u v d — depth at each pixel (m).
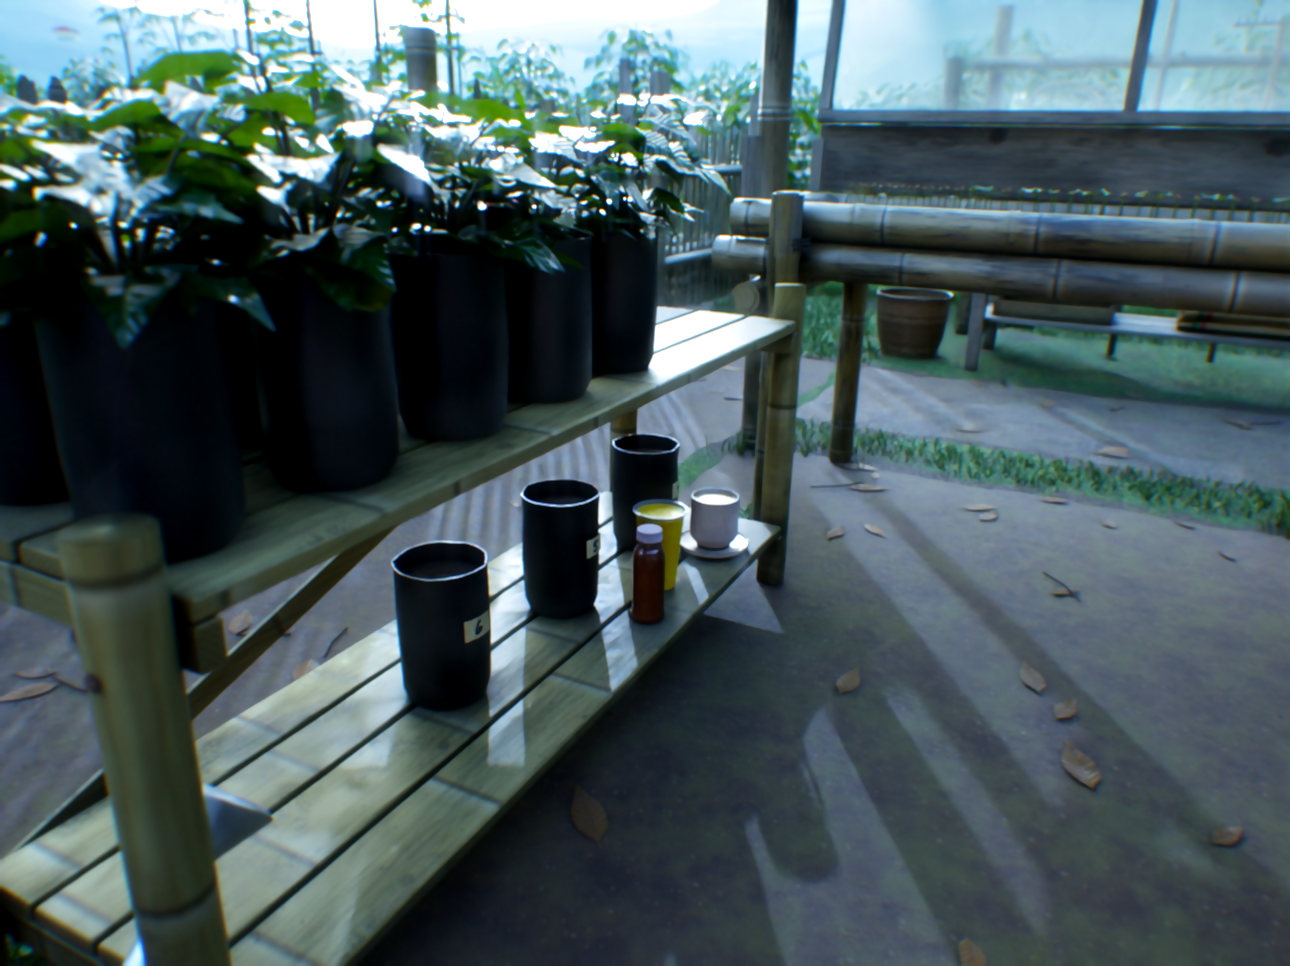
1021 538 2.245
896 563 2.094
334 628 1.762
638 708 1.535
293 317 0.802
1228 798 1.350
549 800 1.316
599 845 1.229
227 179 0.656
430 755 1.178
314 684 1.326
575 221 1.079
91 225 0.670
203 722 1.472
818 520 2.327
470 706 1.282
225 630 1.747
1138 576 2.056
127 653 0.626
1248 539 2.268
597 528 1.513
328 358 0.818
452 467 0.939
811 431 3.061
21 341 0.772
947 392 3.589
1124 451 2.903
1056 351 4.381
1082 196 2.278
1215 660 1.720
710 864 1.205
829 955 1.073
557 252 1.009
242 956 0.884
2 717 1.473
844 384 2.671
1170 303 1.768
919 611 1.879
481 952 1.067
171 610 0.657
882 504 2.441
